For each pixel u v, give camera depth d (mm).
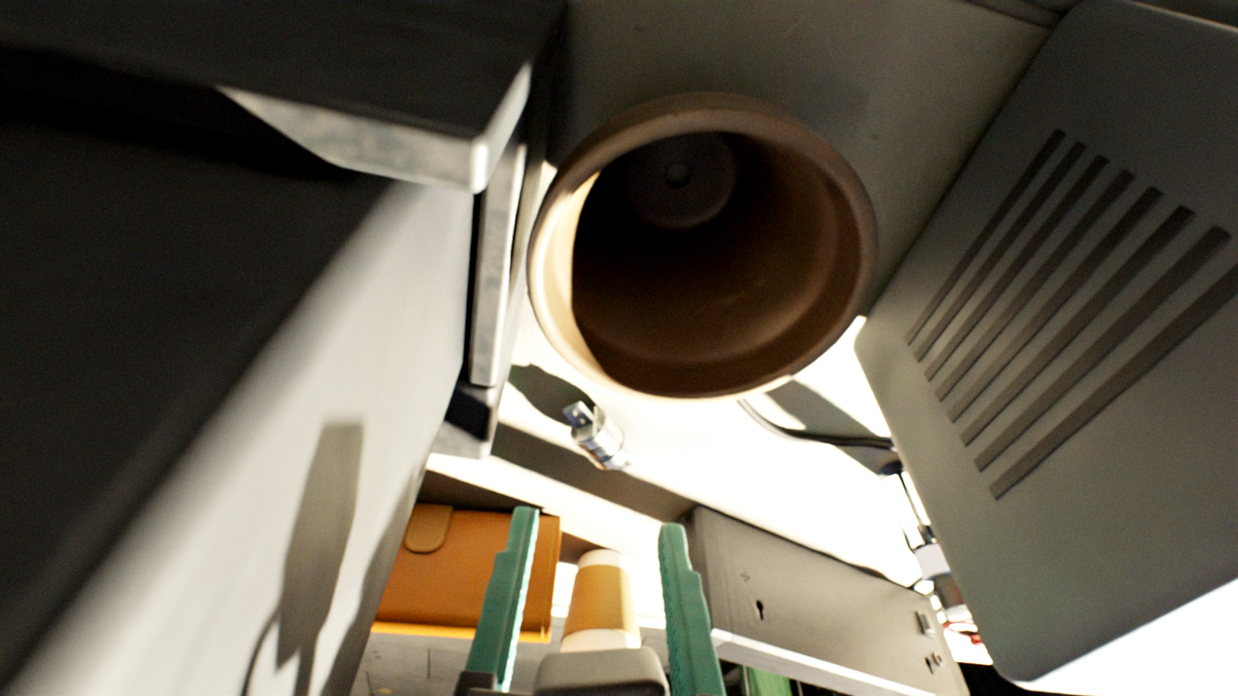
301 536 79
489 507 446
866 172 258
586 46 225
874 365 278
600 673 99
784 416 368
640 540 474
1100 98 179
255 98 87
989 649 183
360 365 92
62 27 85
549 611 389
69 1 94
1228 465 128
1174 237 149
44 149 84
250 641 68
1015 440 188
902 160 253
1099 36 183
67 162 83
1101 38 182
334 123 89
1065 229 184
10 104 91
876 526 454
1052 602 164
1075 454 166
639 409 367
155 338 63
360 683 2828
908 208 269
